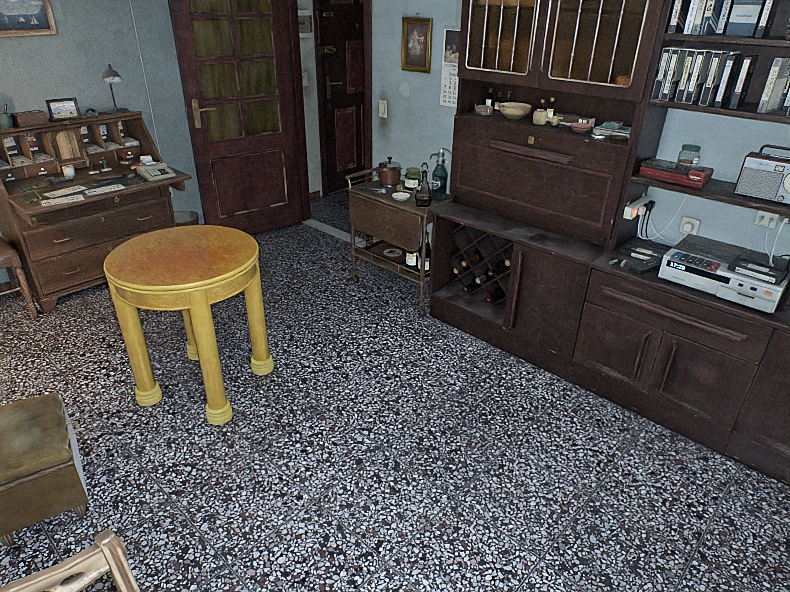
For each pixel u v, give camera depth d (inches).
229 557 78.69
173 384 112.45
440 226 126.20
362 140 219.29
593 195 101.92
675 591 75.18
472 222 116.13
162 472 92.19
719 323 88.51
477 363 120.22
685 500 88.64
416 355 122.51
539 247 106.19
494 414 105.90
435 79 131.20
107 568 39.73
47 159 133.69
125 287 88.73
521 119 112.86
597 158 98.96
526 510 86.51
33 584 36.13
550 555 79.69
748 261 87.61
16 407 84.73
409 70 134.72
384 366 118.79
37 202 118.45
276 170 176.05
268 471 92.70
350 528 83.18
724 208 98.32
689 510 86.95
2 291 143.78
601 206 101.61
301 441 98.91
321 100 197.38
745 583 76.34
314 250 170.32
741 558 79.70
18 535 81.33
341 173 217.57
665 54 87.17
